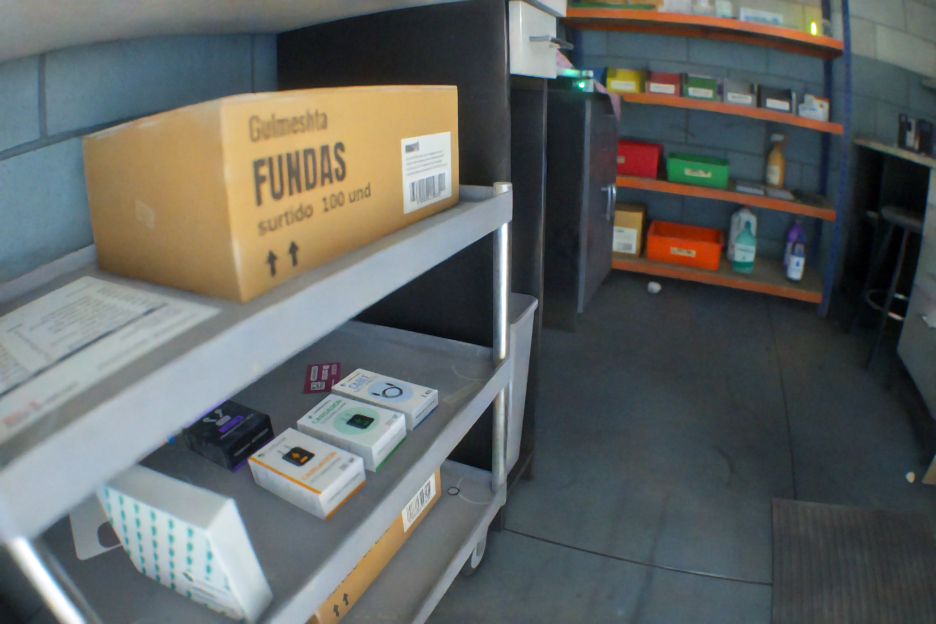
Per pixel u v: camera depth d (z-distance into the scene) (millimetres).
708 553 881
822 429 1203
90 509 459
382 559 711
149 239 426
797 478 1041
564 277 1752
